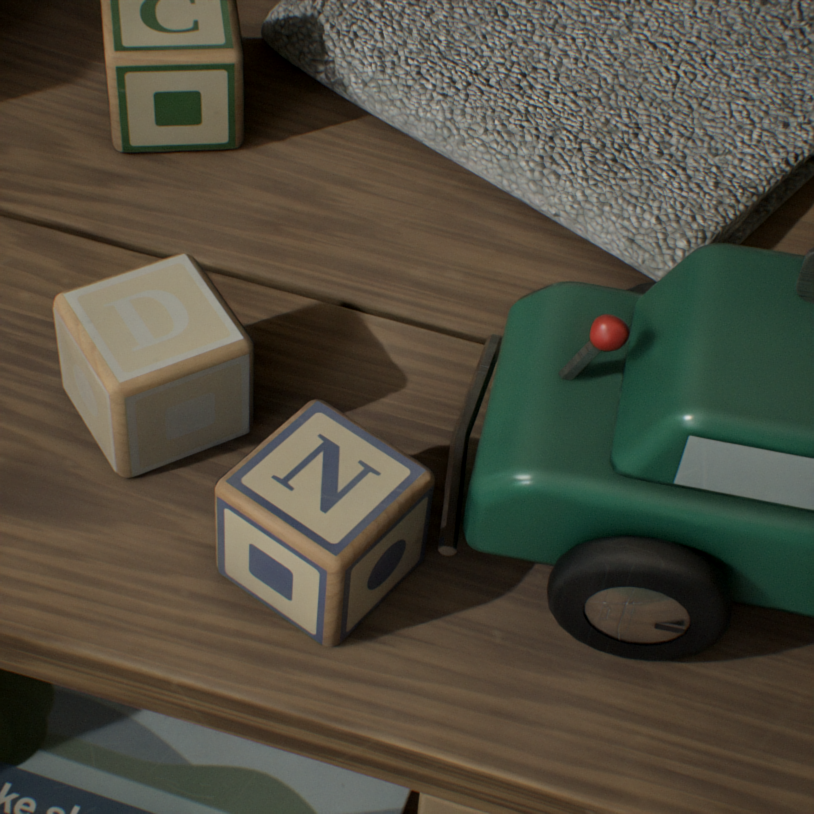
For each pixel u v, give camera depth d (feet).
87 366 1.292
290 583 1.229
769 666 1.284
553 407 1.236
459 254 1.524
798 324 1.194
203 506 1.338
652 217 1.504
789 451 1.141
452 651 1.273
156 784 2.477
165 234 1.514
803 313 1.201
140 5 1.526
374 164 1.587
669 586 1.193
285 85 1.645
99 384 1.280
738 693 1.268
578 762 1.224
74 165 1.558
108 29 1.508
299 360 1.436
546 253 1.532
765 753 1.240
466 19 1.662
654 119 1.592
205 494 1.345
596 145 1.559
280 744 1.269
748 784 1.224
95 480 1.346
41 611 1.270
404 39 1.634
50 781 2.470
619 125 1.583
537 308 1.310
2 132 1.577
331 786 2.492
